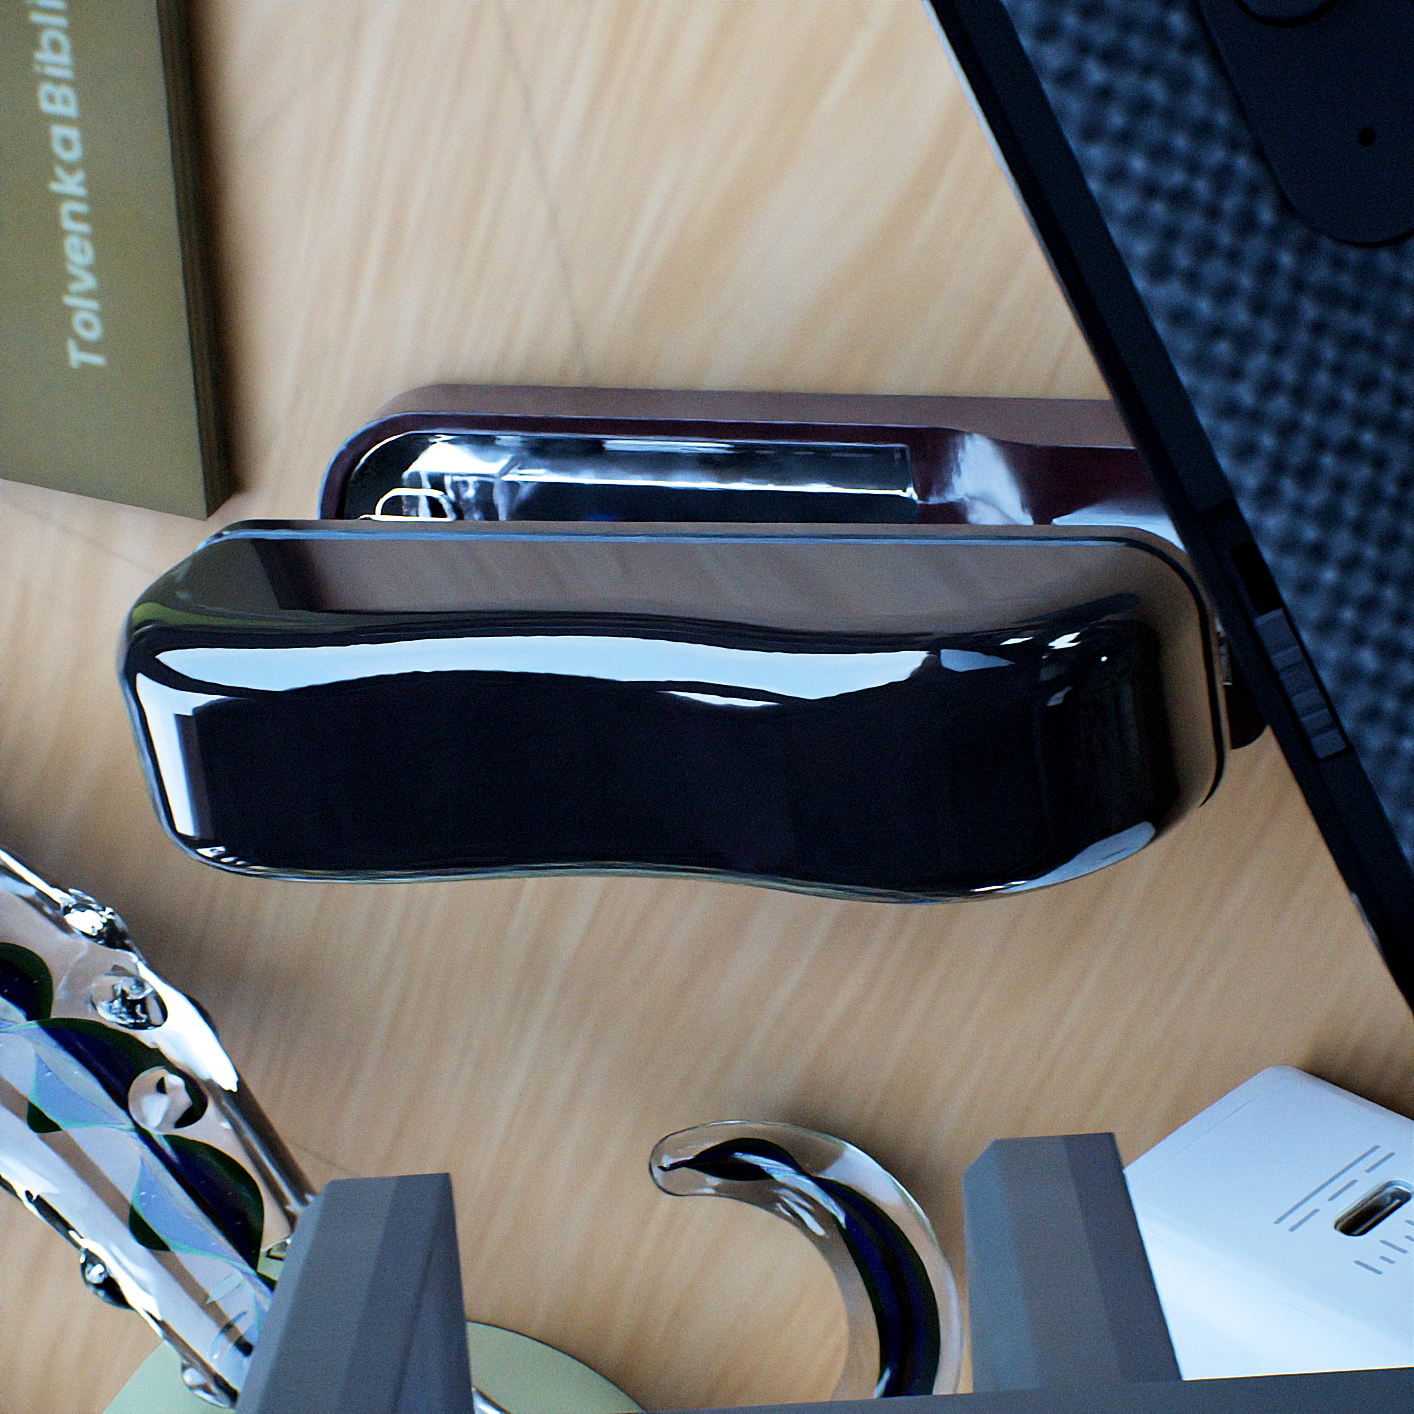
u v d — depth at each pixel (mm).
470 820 338
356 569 344
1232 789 362
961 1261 405
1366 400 168
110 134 369
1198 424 168
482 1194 429
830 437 351
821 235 349
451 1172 429
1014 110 163
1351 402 168
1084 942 378
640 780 331
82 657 412
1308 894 364
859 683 317
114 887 428
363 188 367
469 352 372
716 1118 409
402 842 340
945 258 345
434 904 410
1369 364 168
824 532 334
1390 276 167
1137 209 164
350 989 421
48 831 427
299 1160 438
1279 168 165
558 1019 411
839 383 357
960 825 320
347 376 379
